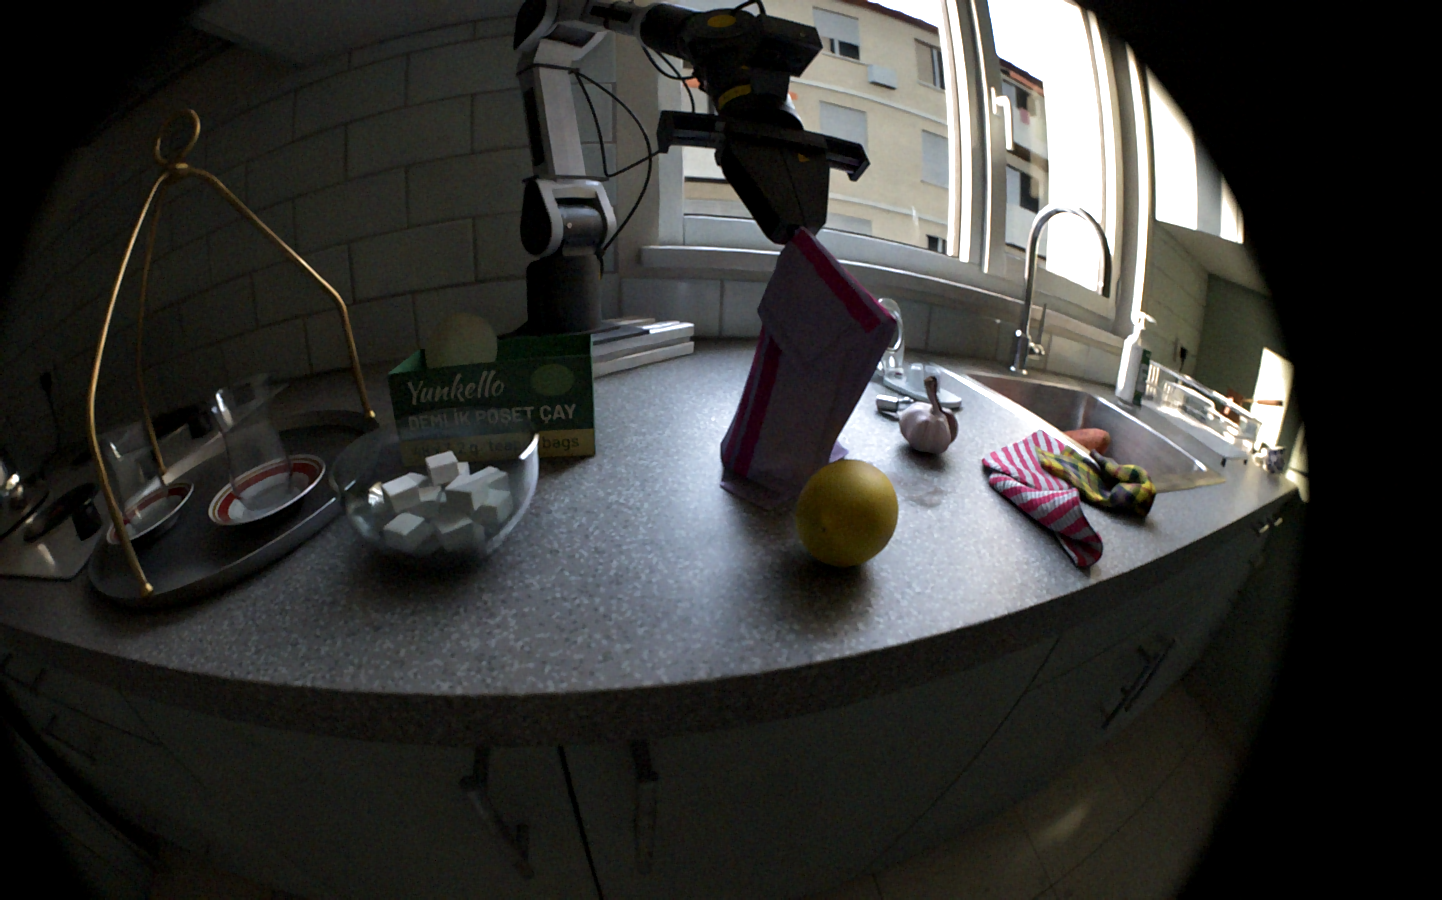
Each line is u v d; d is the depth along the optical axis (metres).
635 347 0.564
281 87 0.402
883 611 0.217
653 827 0.258
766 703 0.203
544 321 0.529
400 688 0.180
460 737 0.195
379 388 0.559
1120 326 0.818
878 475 0.225
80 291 0.438
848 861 0.536
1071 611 0.221
